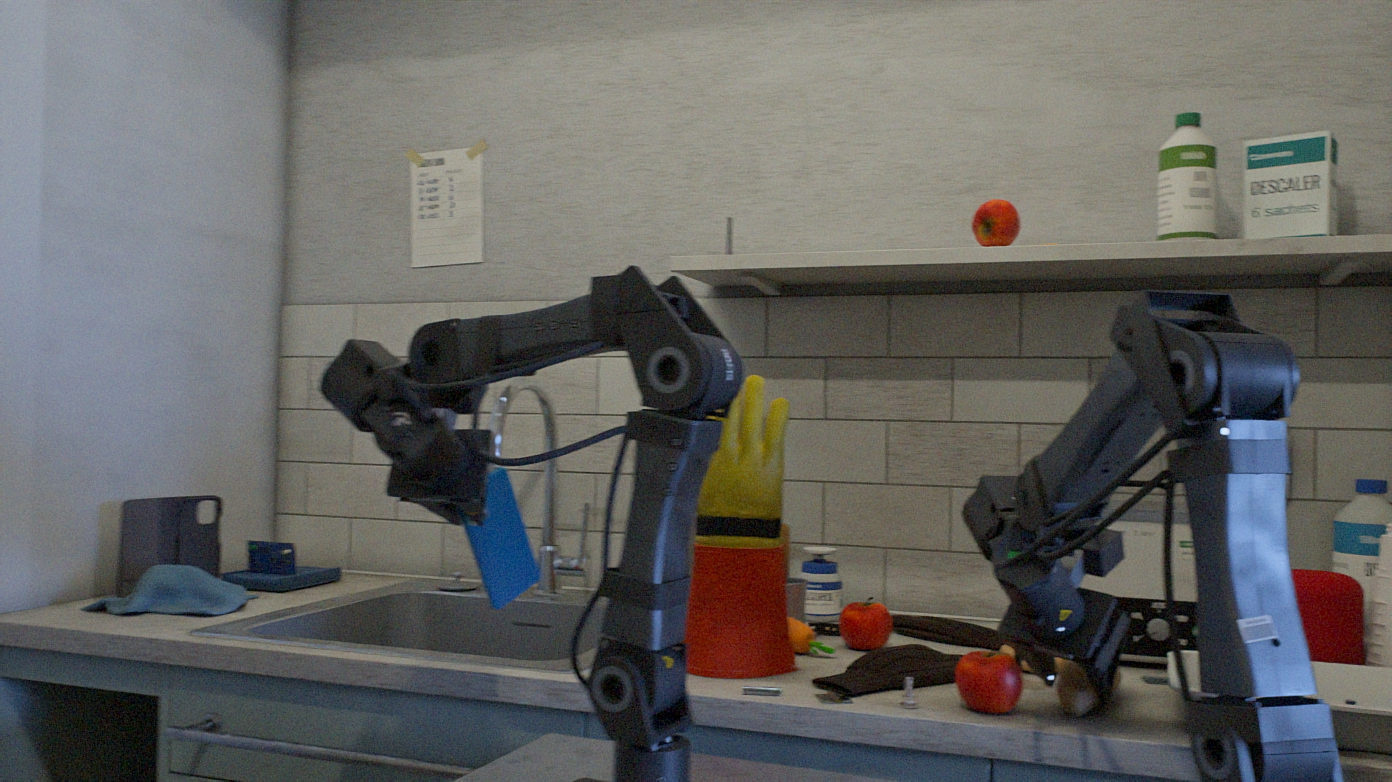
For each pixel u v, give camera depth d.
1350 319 1.559
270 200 2.128
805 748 1.198
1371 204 1.560
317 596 1.812
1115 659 1.150
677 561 0.942
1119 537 1.146
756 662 1.301
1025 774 1.123
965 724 1.124
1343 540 1.467
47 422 1.680
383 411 1.051
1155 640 1.382
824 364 1.802
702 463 0.937
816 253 1.613
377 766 1.304
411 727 1.358
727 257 1.657
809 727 1.176
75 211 1.721
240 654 1.419
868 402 1.777
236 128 2.041
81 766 1.718
